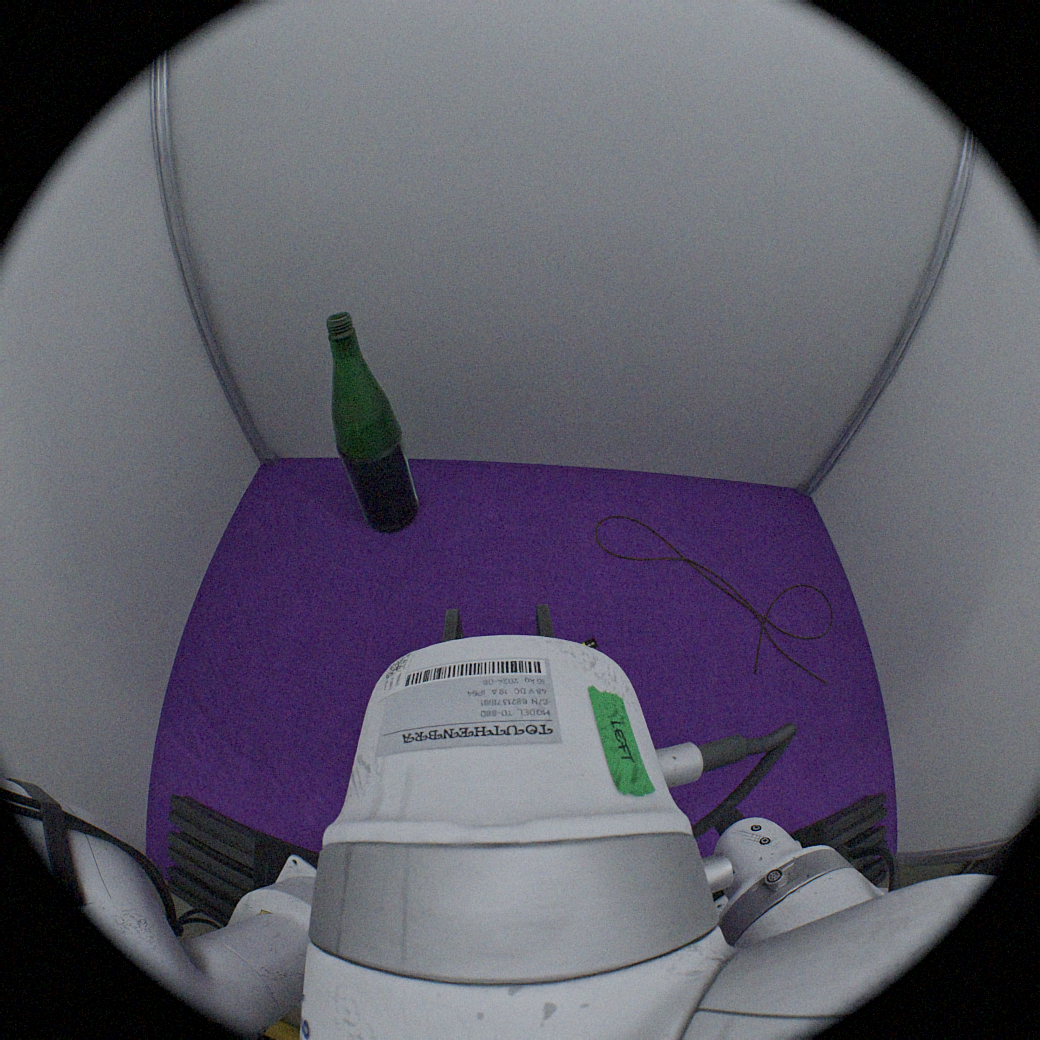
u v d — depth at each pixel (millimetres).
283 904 142
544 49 150
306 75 135
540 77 180
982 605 212
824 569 525
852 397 454
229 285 337
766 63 106
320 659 402
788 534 569
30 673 101
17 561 108
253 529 511
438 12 100
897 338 340
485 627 450
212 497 467
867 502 472
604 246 343
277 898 144
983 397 203
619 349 453
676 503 594
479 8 101
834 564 532
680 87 169
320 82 149
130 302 218
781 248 301
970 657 215
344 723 358
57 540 169
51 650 141
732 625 462
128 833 150
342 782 315
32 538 131
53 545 163
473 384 506
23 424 106
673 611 474
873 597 441
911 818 205
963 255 153
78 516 202
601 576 503
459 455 617
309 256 333
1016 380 136
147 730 267
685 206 289
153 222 192
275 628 418
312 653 406
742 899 90
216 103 115
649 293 386
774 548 548
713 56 123
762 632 450
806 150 184
